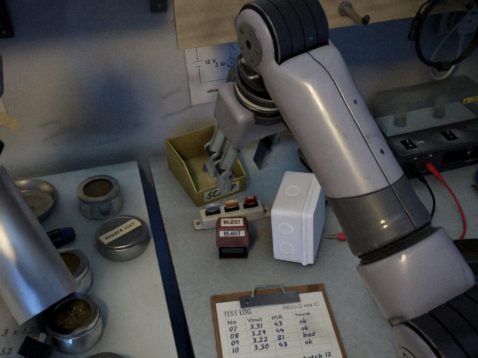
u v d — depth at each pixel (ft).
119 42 3.010
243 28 1.665
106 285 2.664
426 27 3.395
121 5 2.895
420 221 1.536
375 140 1.578
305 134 1.615
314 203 2.574
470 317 1.426
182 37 2.316
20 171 3.342
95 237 2.791
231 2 2.275
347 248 2.792
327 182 1.609
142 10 2.936
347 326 2.442
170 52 3.111
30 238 2.291
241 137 1.970
